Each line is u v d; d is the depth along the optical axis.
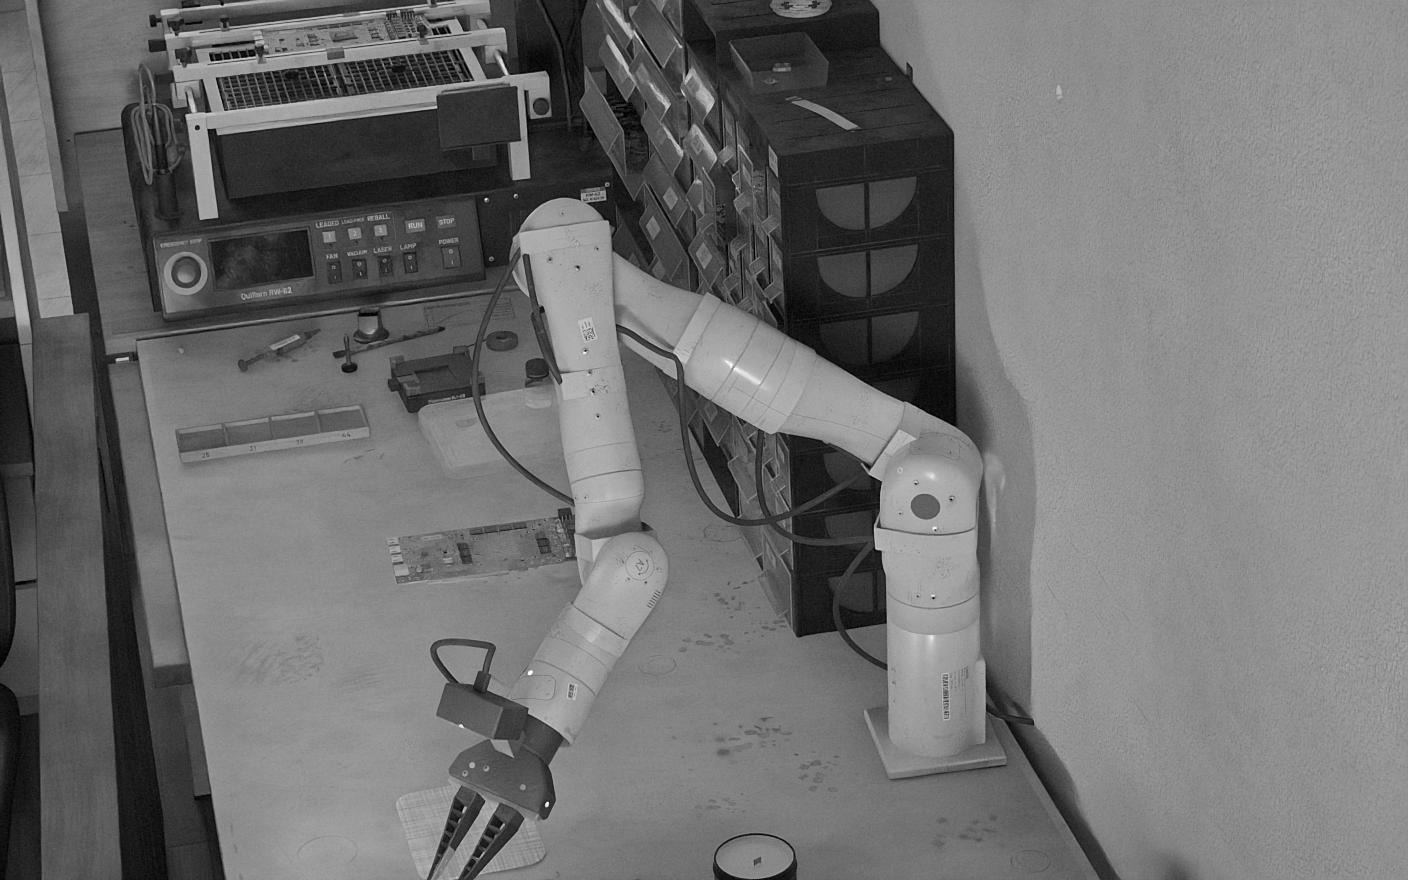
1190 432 2.594
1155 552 2.726
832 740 3.194
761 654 3.350
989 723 3.187
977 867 2.985
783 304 3.239
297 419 3.884
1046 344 2.953
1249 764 2.569
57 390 3.891
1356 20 2.147
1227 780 2.627
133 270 4.336
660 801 3.109
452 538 3.373
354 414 3.889
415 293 4.225
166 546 3.679
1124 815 2.925
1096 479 2.861
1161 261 2.604
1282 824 2.513
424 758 3.198
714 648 3.366
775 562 3.412
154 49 4.340
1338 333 2.255
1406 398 2.154
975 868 2.984
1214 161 2.450
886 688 3.278
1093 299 2.795
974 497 3.009
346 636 3.424
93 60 4.782
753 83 3.304
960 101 3.122
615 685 3.307
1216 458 2.541
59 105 4.802
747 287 3.402
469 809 2.888
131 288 4.282
